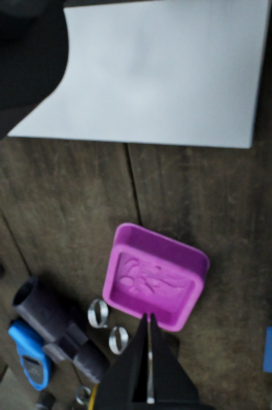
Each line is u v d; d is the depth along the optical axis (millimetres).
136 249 278
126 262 310
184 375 179
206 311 329
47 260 366
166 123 211
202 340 359
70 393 566
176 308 326
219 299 313
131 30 186
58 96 225
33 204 320
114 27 188
